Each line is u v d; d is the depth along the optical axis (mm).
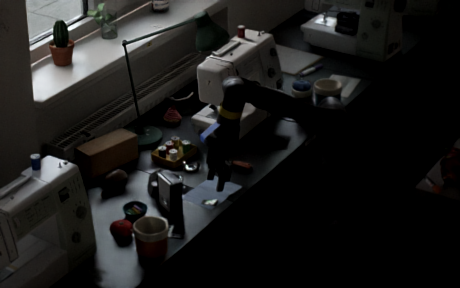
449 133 5005
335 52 4176
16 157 3266
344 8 4541
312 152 4899
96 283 2795
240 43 3593
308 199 4508
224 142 3041
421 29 4356
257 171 3314
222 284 3965
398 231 4241
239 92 2977
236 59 3471
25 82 3231
